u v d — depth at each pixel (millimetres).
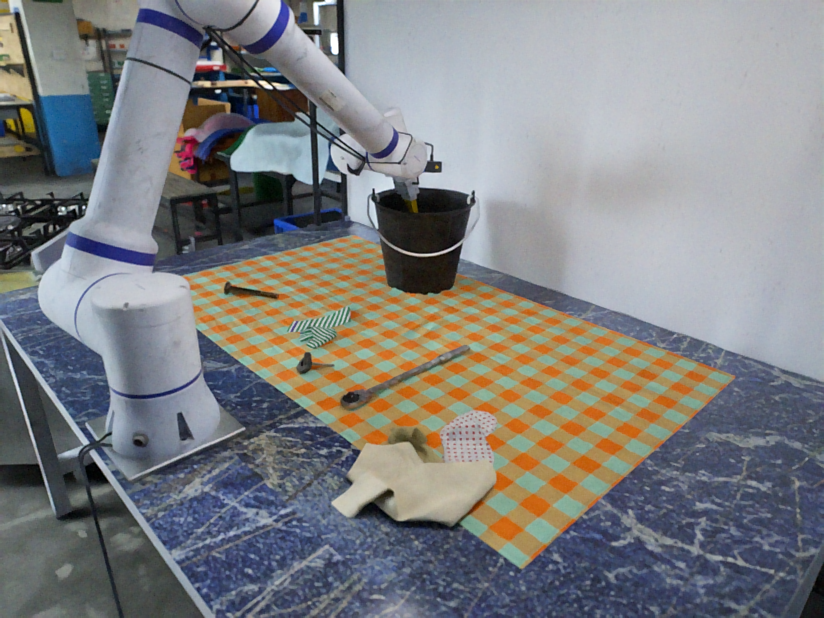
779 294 1365
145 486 989
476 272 1946
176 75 1083
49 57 6405
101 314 953
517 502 972
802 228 1295
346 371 1345
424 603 794
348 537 897
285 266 1957
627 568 855
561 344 1488
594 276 1706
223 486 993
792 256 1324
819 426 1188
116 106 1078
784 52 1233
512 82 1725
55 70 6481
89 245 1066
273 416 1180
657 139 1473
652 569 854
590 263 1705
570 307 1702
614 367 1387
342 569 842
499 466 1054
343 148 1434
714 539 909
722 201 1400
